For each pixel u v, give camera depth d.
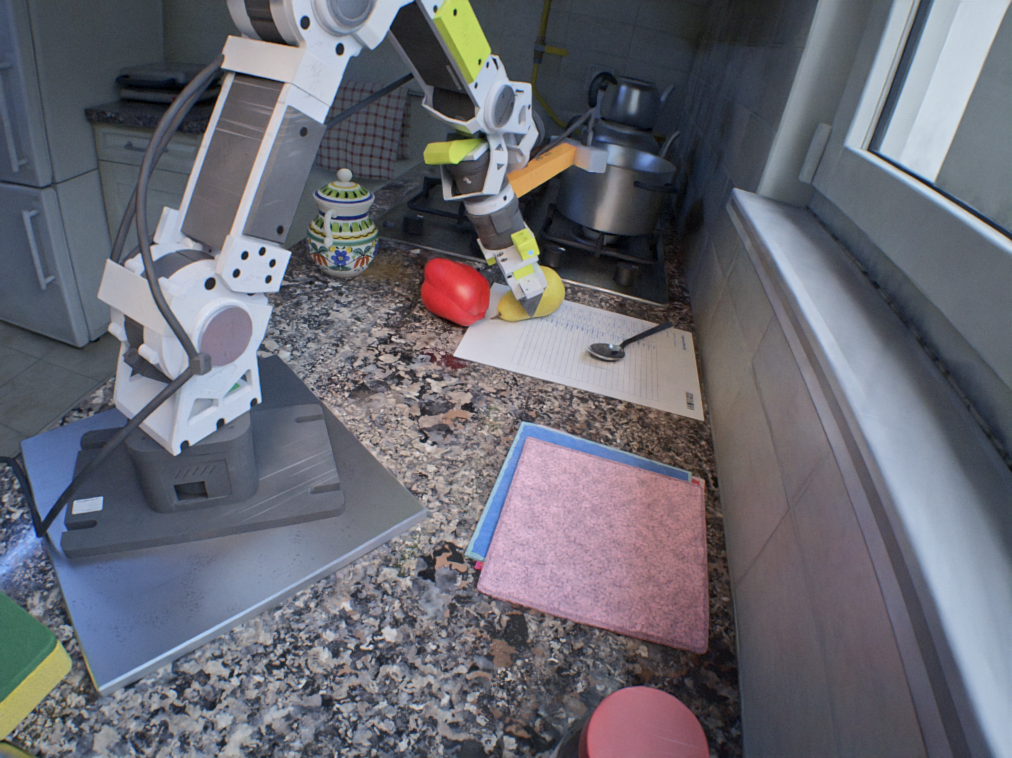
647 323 0.788
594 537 0.444
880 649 0.229
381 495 0.442
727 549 0.466
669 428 0.595
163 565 0.353
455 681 0.338
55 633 0.303
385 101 1.750
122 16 1.577
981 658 0.150
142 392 0.368
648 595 0.404
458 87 0.486
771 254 0.461
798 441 0.389
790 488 0.382
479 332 0.694
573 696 0.340
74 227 1.684
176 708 0.288
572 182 0.933
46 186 1.542
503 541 0.427
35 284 1.736
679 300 0.875
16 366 1.765
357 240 0.720
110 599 0.322
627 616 0.389
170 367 0.318
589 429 0.573
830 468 0.332
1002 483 0.234
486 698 0.332
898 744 0.192
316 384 0.562
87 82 1.542
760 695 0.327
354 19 0.316
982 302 0.274
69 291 1.736
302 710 0.305
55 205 1.578
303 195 2.088
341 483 0.445
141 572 0.344
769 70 0.683
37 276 1.712
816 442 0.360
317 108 0.337
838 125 0.535
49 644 0.268
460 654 0.354
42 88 1.386
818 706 0.260
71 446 0.419
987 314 0.268
